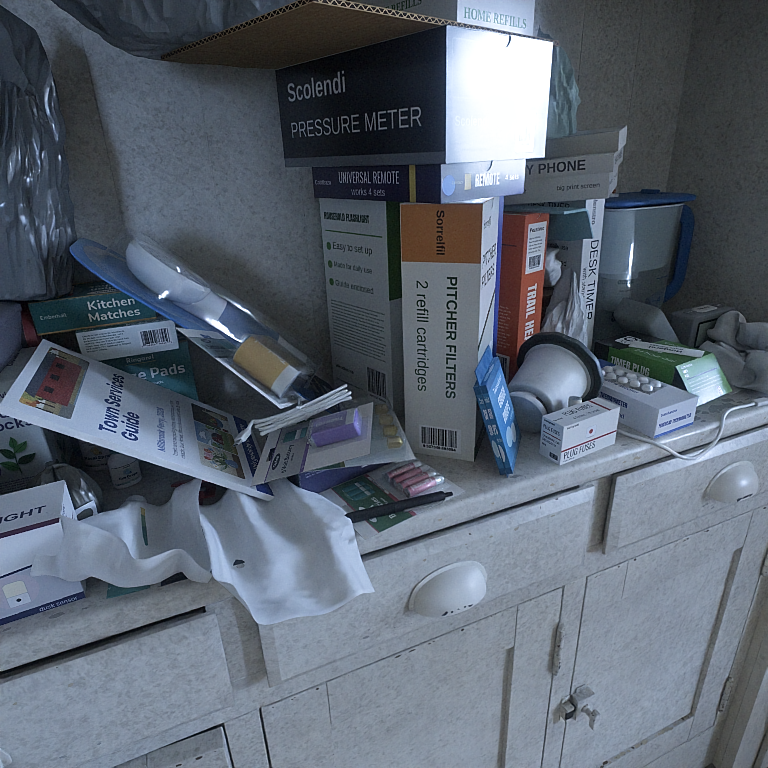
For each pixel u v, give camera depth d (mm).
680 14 818
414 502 493
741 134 797
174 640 440
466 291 503
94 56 557
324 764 609
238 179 652
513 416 584
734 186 821
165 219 636
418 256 506
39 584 393
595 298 776
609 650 774
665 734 957
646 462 651
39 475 458
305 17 364
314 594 428
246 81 619
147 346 596
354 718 614
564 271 714
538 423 605
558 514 584
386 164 487
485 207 480
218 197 651
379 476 552
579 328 717
